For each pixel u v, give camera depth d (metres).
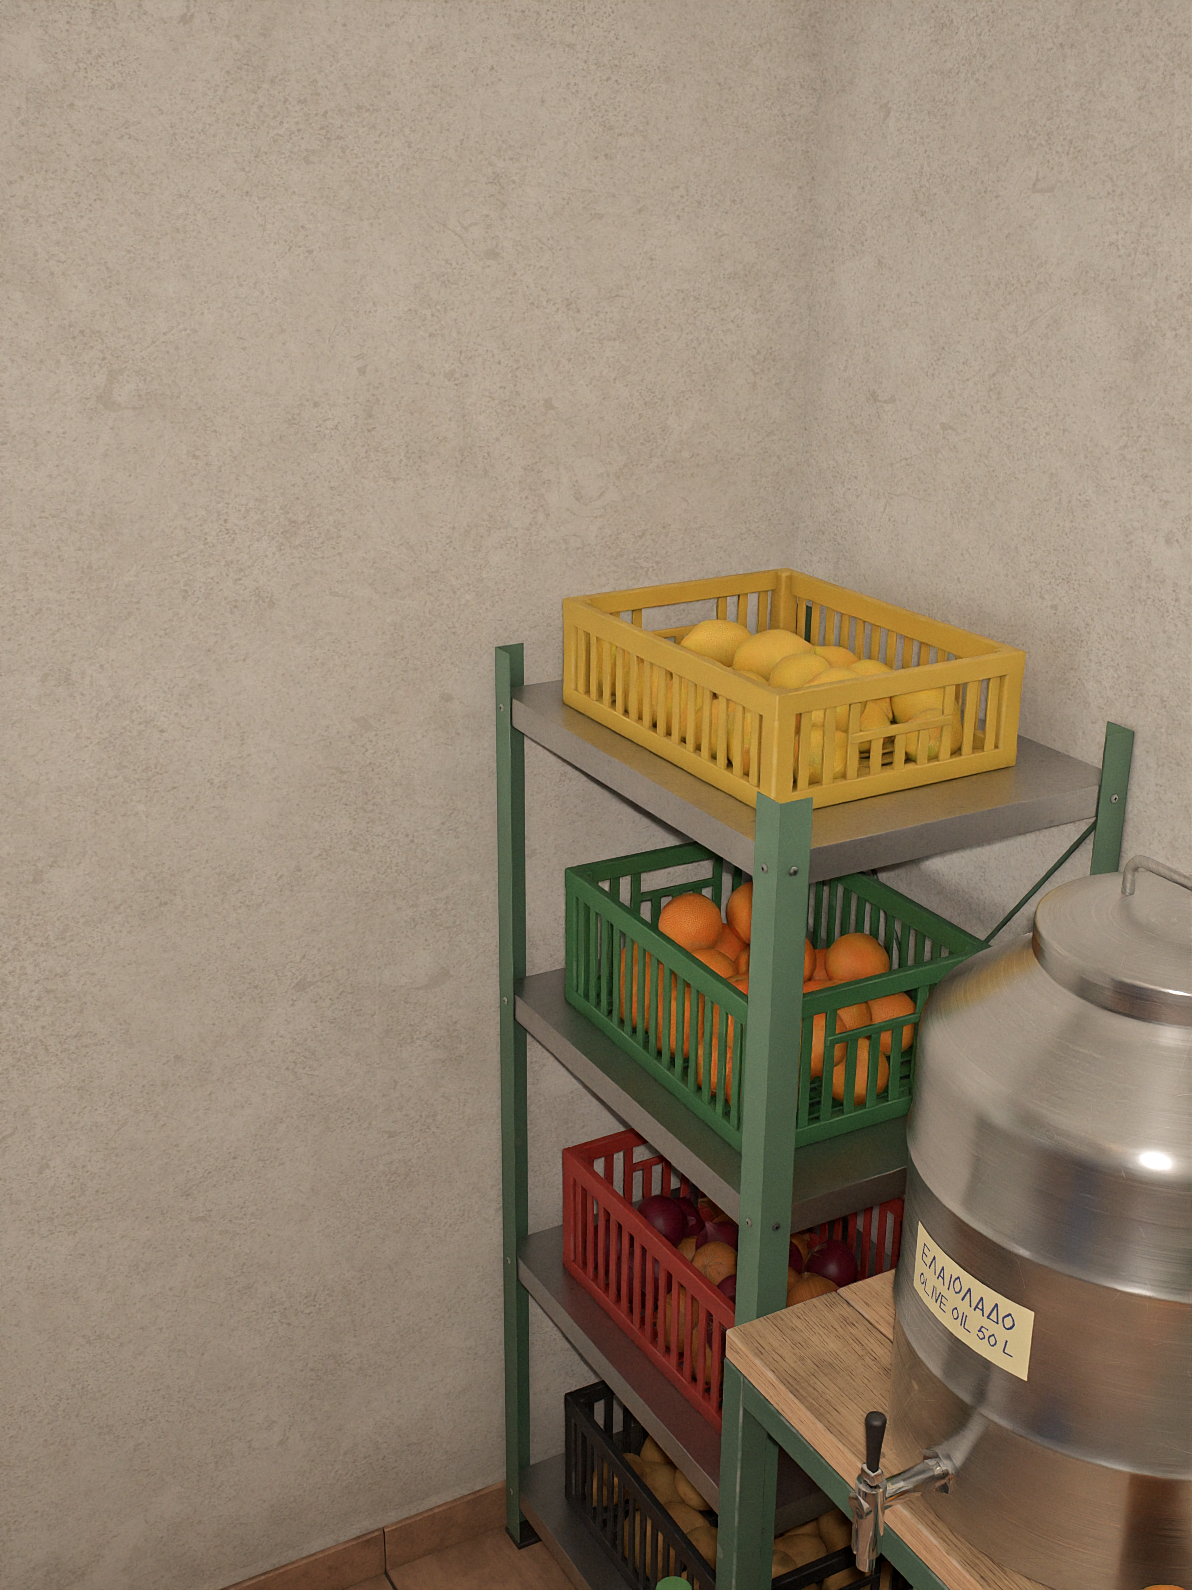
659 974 1.995
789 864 1.569
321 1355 2.215
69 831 1.842
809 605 2.187
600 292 1.949
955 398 1.891
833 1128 1.817
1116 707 1.759
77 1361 2.045
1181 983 1.238
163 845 1.898
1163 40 1.574
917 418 1.950
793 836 1.561
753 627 2.193
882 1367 1.577
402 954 2.090
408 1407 2.311
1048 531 1.802
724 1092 1.807
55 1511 2.094
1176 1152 1.196
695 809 1.674
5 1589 2.093
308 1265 2.163
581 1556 2.267
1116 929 1.311
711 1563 2.179
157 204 1.691
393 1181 2.186
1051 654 1.828
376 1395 2.278
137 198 1.681
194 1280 2.089
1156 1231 1.209
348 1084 2.109
